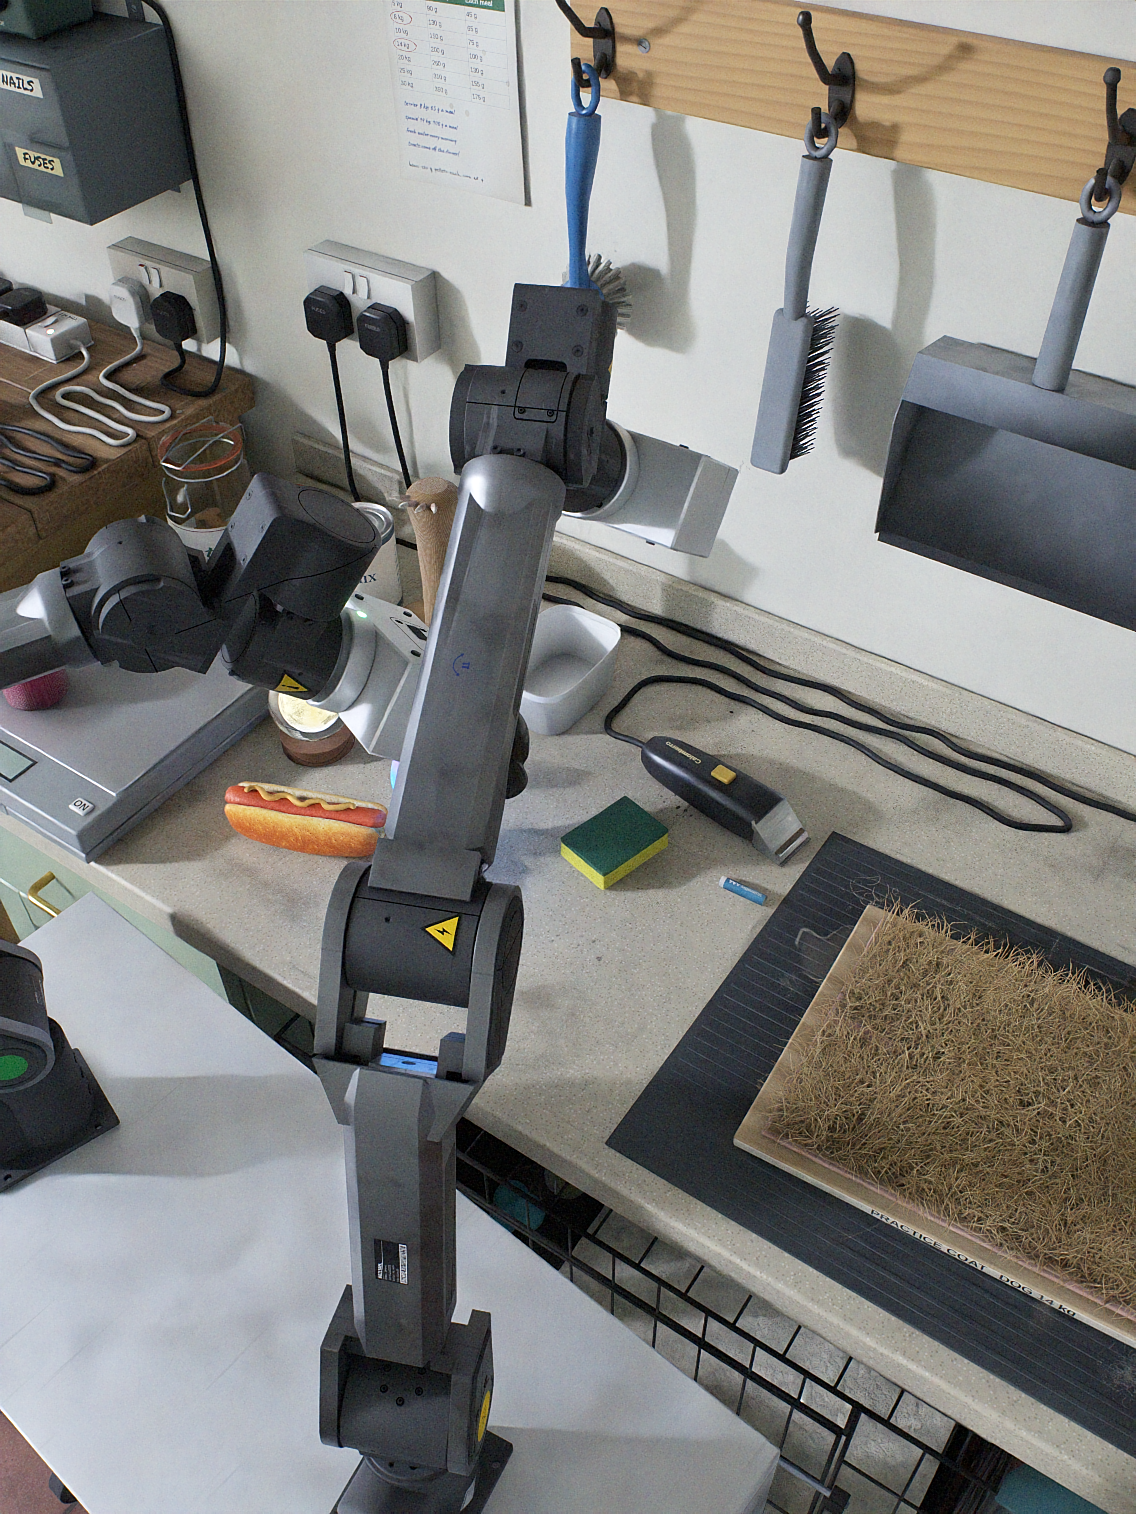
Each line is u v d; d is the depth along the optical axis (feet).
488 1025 1.998
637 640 4.715
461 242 4.377
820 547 4.274
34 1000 3.003
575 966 3.727
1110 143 3.008
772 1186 3.238
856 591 4.296
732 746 4.331
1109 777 4.088
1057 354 3.205
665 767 4.114
